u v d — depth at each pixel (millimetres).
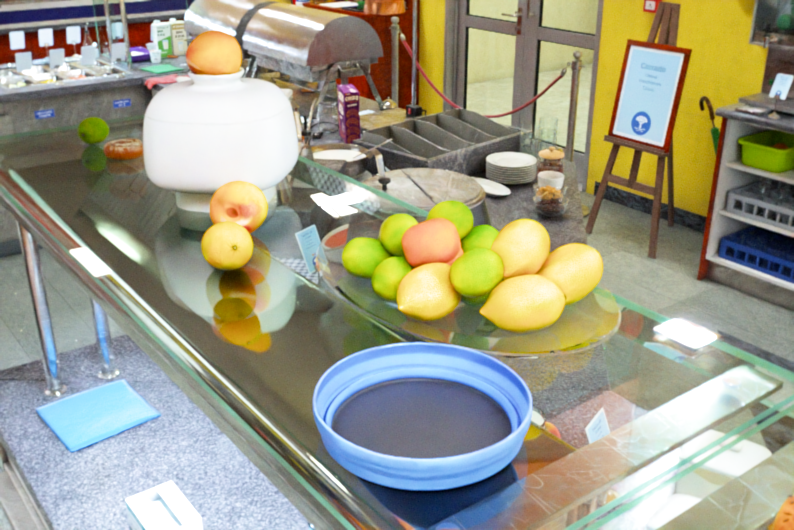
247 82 1223
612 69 5293
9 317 4045
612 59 5275
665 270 4542
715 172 4191
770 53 4093
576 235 2564
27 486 1522
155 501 1402
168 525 1347
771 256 4114
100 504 1443
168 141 1142
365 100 4205
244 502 1448
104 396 1740
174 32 5273
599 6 5252
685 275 4483
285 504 1443
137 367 1857
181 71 4876
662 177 4586
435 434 707
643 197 5333
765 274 4159
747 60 4564
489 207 2790
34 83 4576
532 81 5987
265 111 1155
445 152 3046
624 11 5119
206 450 1582
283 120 1191
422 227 893
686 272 4518
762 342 3820
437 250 886
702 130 4887
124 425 1642
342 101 3434
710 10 4667
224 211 1090
